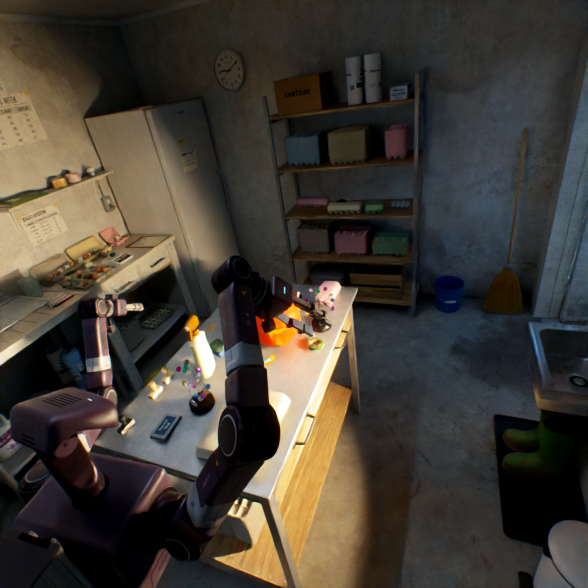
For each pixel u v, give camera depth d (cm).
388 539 176.1
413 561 167.0
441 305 316.7
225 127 334.1
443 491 191.2
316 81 254.8
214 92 321.2
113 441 134.1
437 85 260.5
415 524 179.9
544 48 230.7
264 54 291.0
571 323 283.4
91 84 300.3
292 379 147.4
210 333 183.2
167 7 296.3
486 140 266.8
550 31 225.8
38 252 269.3
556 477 183.9
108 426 73.1
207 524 71.2
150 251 293.5
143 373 309.3
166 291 364.2
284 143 321.9
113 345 268.4
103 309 127.2
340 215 297.3
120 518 74.7
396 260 300.0
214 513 70.7
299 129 311.1
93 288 249.0
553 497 180.6
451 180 288.8
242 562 158.7
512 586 154.2
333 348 162.2
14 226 253.1
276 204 355.6
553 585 133.3
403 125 272.1
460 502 185.4
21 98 252.4
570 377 146.6
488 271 314.8
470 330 293.9
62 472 72.9
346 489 199.7
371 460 211.9
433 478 197.7
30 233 263.0
